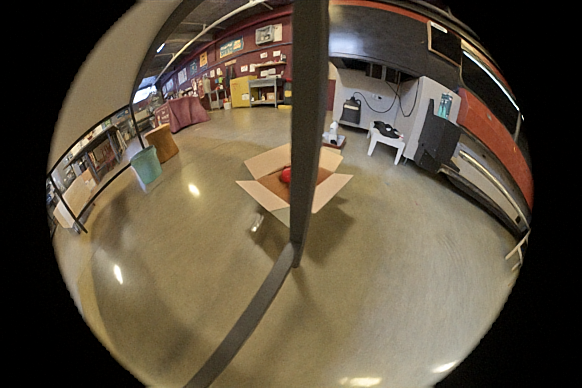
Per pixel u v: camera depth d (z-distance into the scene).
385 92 1.246
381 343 0.192
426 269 0.364
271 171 0.661
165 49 1.974
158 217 0.588
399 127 1.212
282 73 3.097
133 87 0.300
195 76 4.273
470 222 0.472
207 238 0.534
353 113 1.527
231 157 1.111
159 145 1.029
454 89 0.370
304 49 0.087
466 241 0.374
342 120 1.666
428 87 0.525
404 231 0.547
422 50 0.352
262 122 2.053
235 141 1.410
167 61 3.110
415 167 1.097
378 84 1.227
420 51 0.373
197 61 3.647
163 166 1.072
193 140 1.603
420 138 0.809
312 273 0.443
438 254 0.398
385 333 0.219
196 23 1.308
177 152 1.306
